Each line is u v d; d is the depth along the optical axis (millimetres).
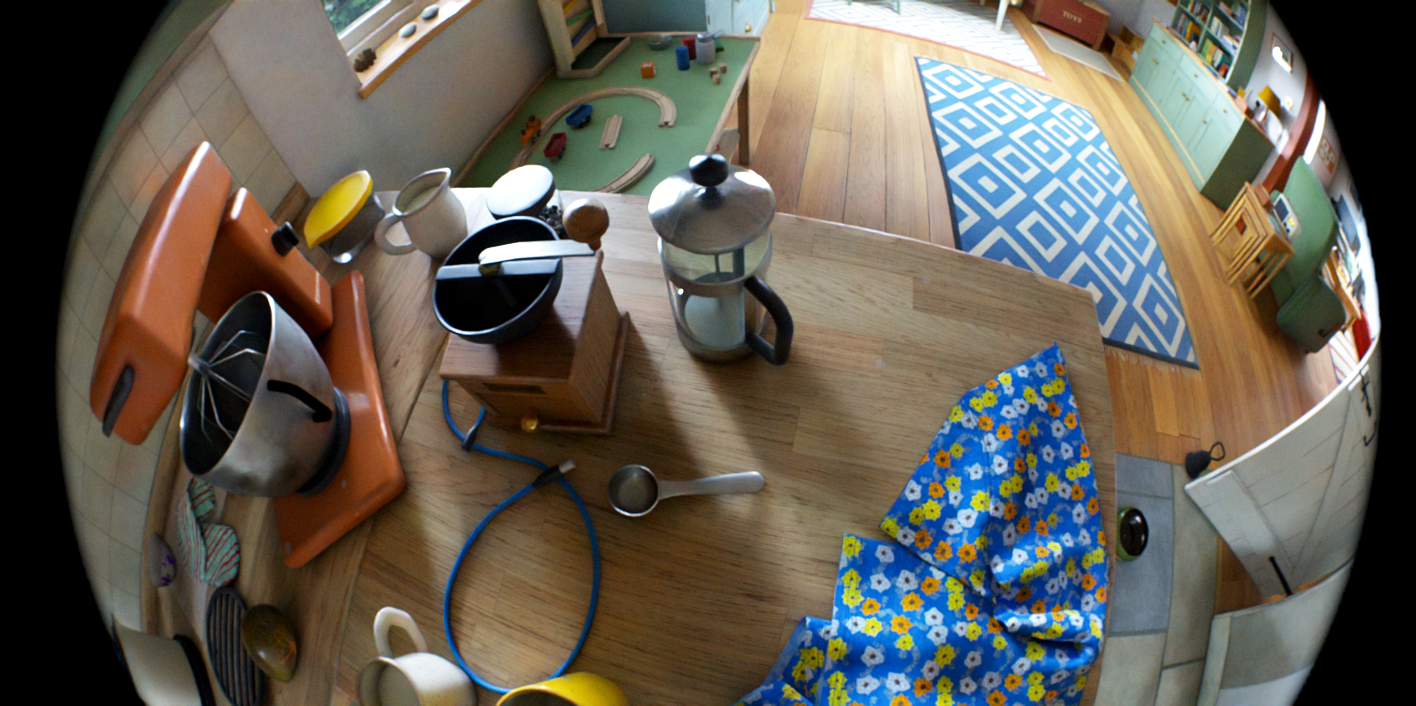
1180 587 975
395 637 333
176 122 280
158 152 263
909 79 2225
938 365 431
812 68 2269
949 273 479
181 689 181
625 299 483
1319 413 462
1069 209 1739
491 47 1073
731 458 404
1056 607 300
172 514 373
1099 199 1781
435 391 448
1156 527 1096
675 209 308
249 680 279
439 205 471
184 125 302
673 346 455
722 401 428
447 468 410
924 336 446
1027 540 341
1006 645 293
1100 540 327
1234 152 1446
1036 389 403
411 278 524
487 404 395
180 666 210
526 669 326
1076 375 416
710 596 353
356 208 510
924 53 2404
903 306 463
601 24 1385
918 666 296
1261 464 747
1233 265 1486
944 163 1862
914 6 2836
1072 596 310
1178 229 1714
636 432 419
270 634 270
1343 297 1069
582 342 345
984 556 338
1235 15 888
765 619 343
